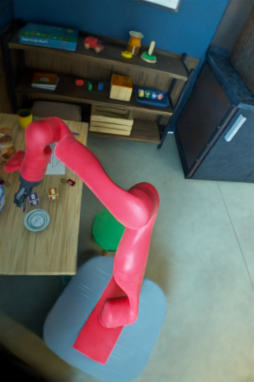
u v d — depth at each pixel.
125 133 1.898
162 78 1.815
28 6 1.244
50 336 0.775
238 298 1.402
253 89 1.353
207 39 1.606
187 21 1.484
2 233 0.776
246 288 1.464
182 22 1.486
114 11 1.369
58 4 1.274
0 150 0.939
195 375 1.040
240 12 1.465
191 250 1.535
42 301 1.072
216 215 1.802
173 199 1.774
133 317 0.650
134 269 0.565
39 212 0.864
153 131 2.063
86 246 1.337
